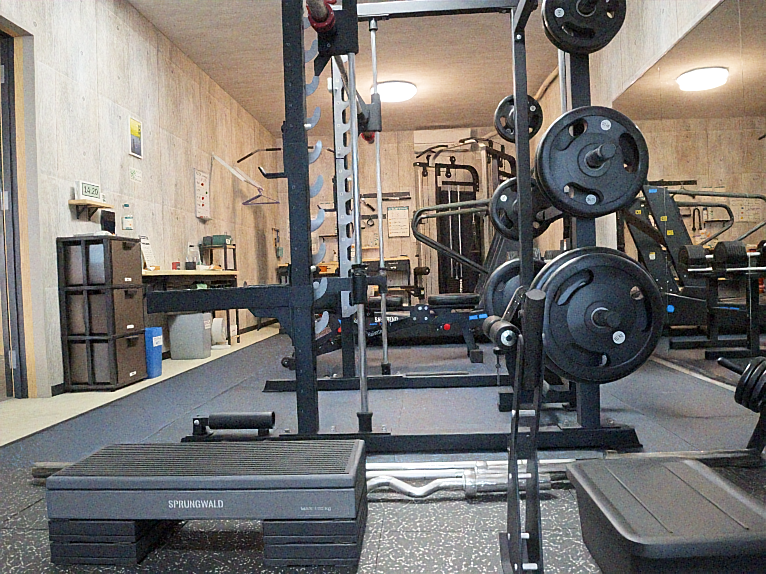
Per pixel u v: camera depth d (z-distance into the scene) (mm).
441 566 1228
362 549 1320
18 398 3248
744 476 1652
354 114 2037
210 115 6024
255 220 7564
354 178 2043
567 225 2564
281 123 7989
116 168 4100
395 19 4839
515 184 3264
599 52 4635
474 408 2667
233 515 1248
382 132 8703
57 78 3423
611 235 4553
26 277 3235
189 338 4709
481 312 5024
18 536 1424
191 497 1251
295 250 2043
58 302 3385
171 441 2284
